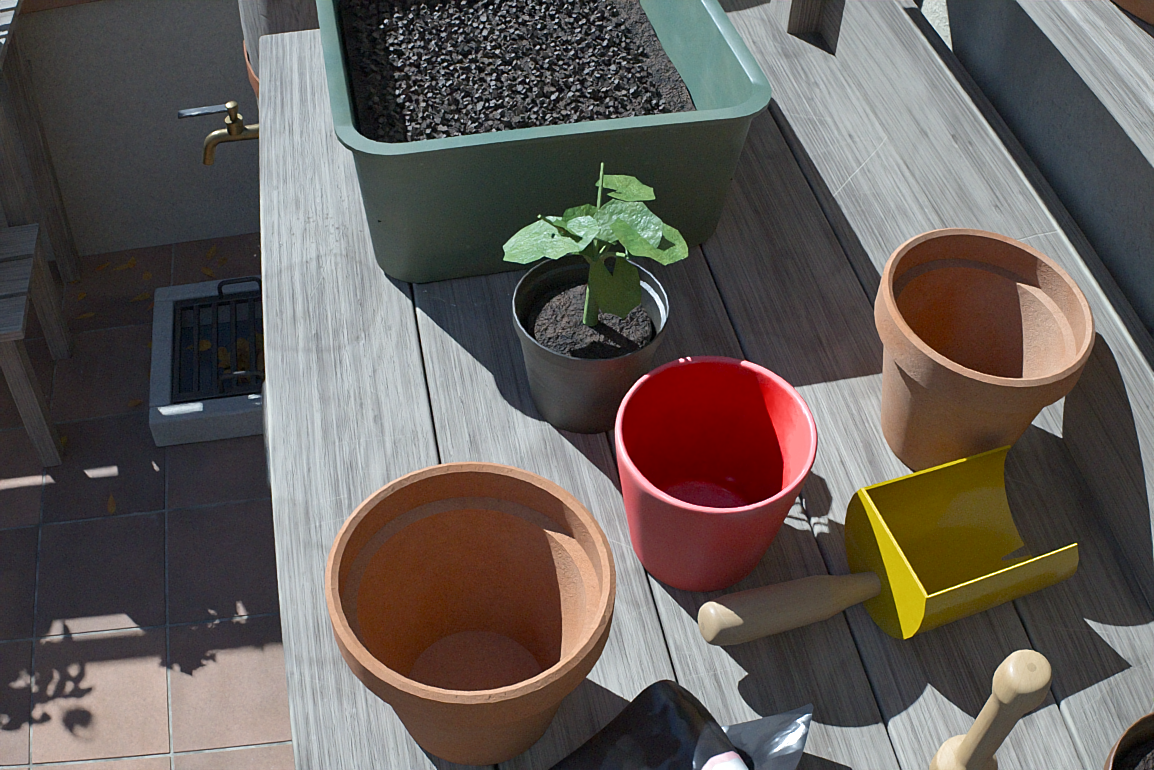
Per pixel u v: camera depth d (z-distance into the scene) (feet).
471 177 2.574
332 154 3.125
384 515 1.967
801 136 3.261
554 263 2.515
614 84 2.994
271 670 5.253
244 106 6.518
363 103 2.932
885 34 3.183
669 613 2.259
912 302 2.478
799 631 2.241
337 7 3.262
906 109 3.135
